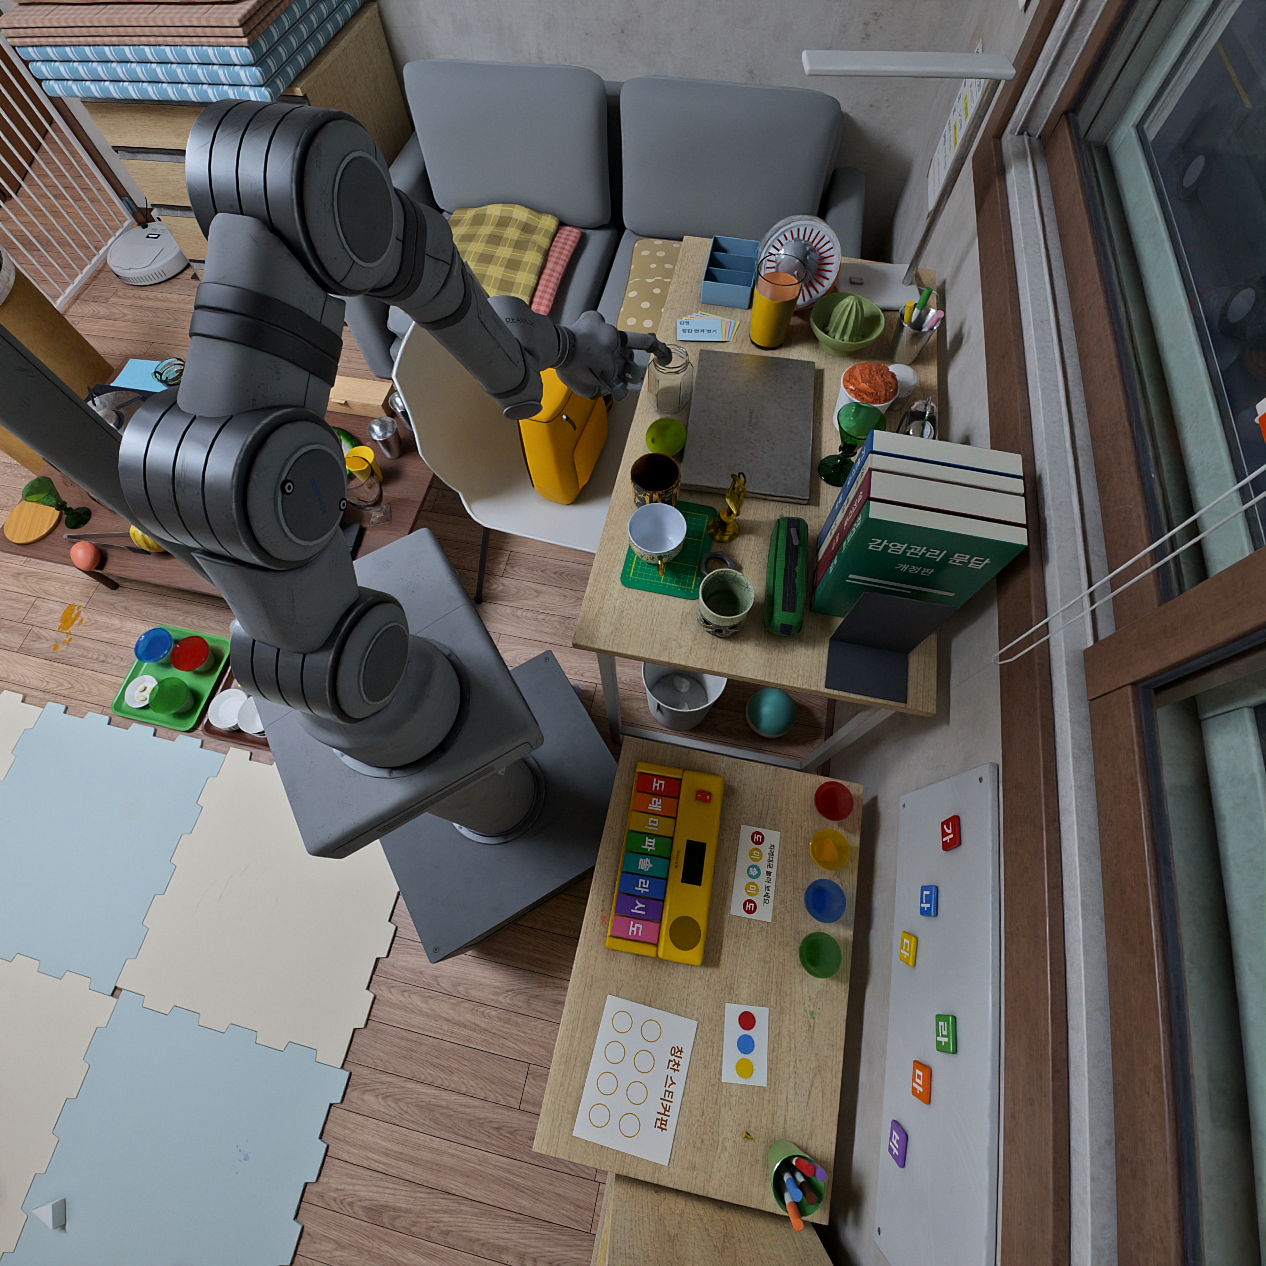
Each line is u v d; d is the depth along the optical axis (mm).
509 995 1362
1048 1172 483
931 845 839
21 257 2477
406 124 1945
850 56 869
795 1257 751
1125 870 518
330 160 338
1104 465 714
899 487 717
